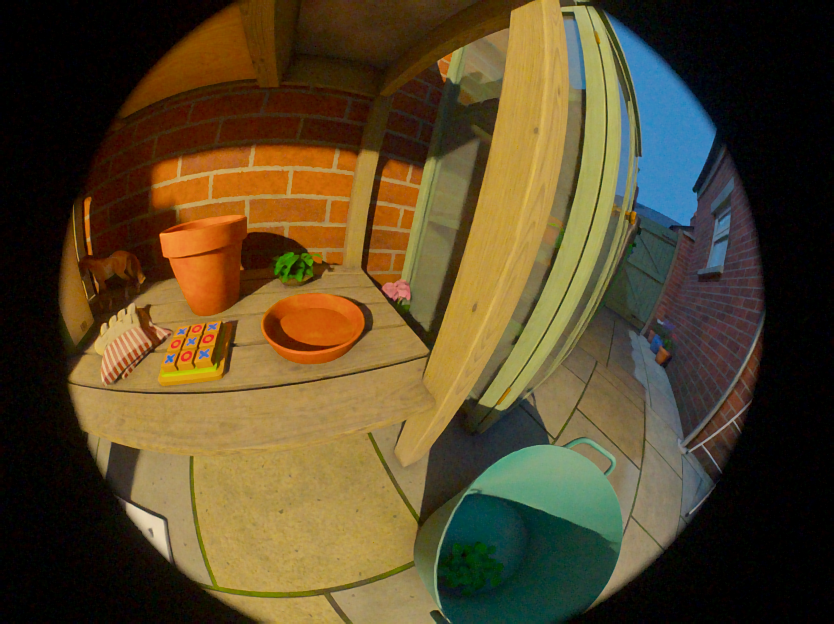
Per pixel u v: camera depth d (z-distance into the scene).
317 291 0.375
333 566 0.104
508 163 0.107
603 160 0.138
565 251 0.225
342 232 0.519
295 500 0.202
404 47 0.168
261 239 0.407
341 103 0.311
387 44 0.158
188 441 0.072
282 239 0.440
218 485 0.144
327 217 0.475
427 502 0.259
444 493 0.280
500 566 0.099
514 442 0.401
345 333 0.271
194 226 0.204
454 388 0.188
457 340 0.175
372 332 0.299
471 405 0.413
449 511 0.133
